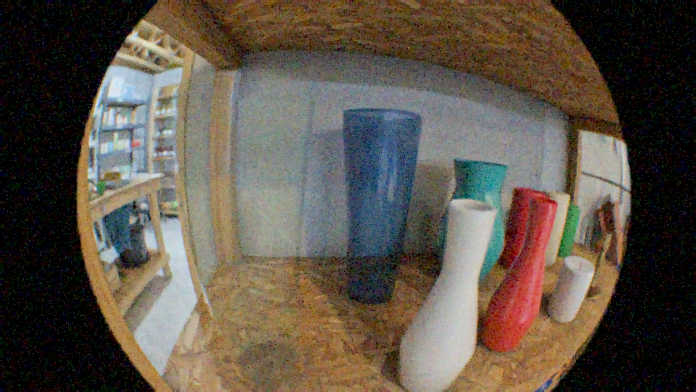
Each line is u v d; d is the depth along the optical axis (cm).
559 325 21.2
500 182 31.7
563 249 41.8
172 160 310.3
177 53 276.1
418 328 16.9
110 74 130.1
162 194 311.3
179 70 279.7
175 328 109.6
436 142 44.8
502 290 21.5
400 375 17.9
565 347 16.0
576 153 48.0
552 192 41.1
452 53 33.4
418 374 15.9
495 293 22.8
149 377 7.2
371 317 29.2
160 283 150.8
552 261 38.9
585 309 21.3
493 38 23.8
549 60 22.8
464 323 15.1
